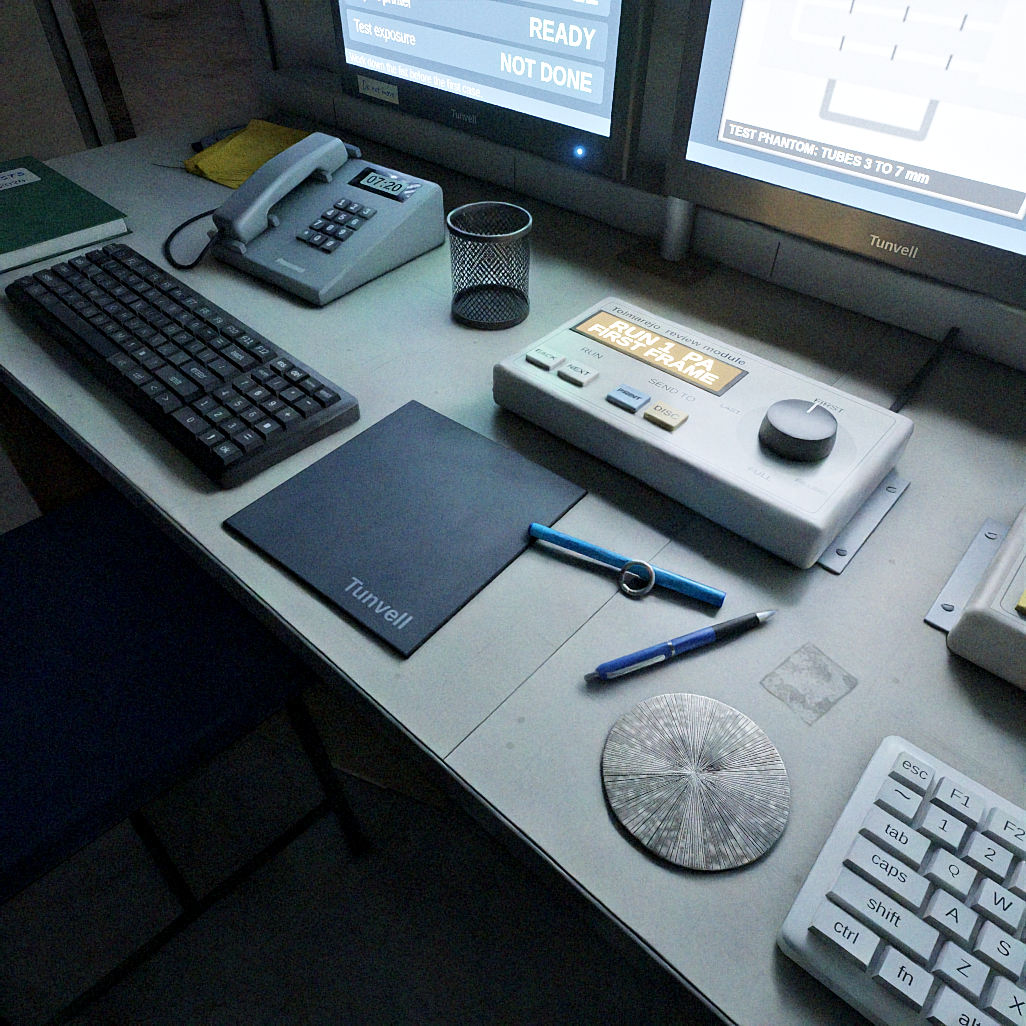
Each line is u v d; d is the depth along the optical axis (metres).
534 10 0.728
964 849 0.368
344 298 0.799
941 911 0.344
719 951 0.351
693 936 0.356
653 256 0.862
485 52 0.792
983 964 0.329
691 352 0.641
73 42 1.967
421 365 0.707
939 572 0.524
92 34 2.001
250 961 1.010
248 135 1.085
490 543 0.535
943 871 0.356
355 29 0.901
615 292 0.813
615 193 0.905
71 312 0.733
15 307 0.780
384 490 0.575
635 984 0.994
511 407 0.639
